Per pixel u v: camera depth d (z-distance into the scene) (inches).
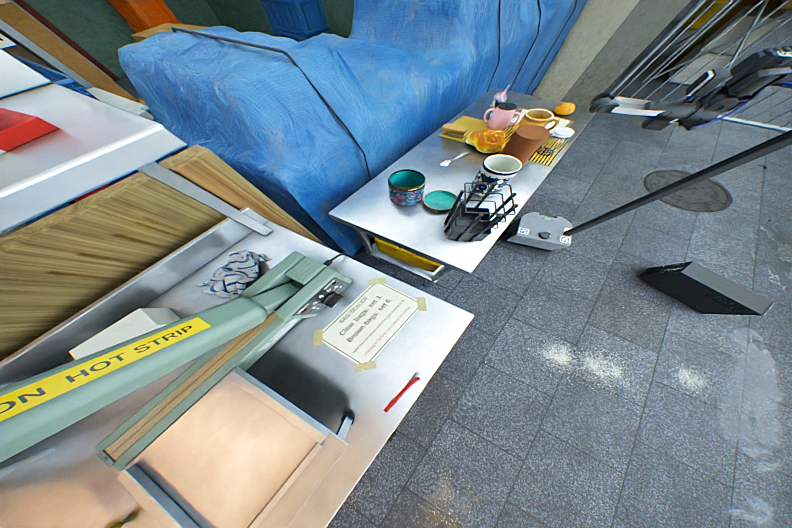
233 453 8.53
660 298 45.26
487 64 35.16
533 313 44.14
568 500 31.09
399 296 13.78
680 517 30.12
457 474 32.59
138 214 12.17
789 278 46.98
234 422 9.01
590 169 64.68
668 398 36.81
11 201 4.48
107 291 13.64
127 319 11.81
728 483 31.69
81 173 4.94
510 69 44.39
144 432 8.88
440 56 30.95
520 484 31.96
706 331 41.95
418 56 26.92
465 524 30.10
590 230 53.92
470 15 27.50
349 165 25.04
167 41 19.16
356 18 32.52
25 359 10.71
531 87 70.16
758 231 53.02
